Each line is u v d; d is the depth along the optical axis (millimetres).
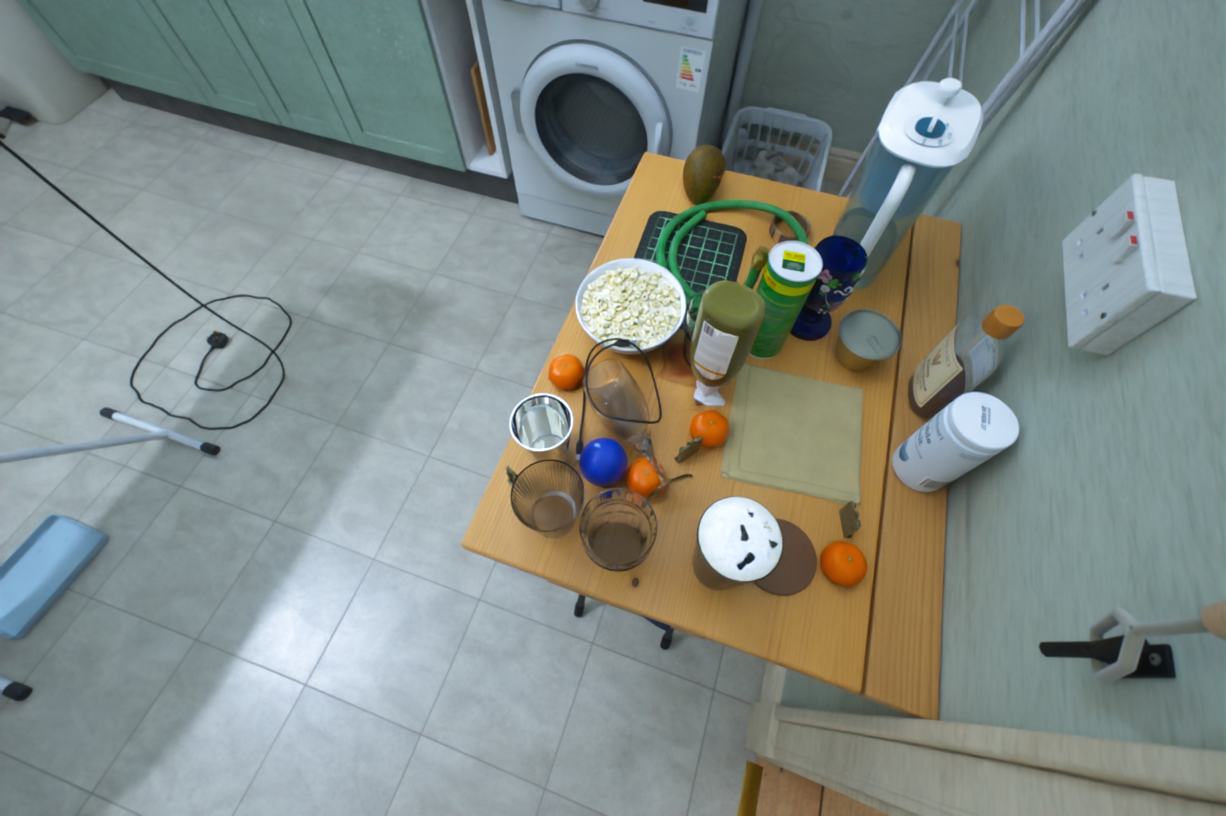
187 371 1692
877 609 654
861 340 771
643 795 1181
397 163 2070
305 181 2097
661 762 1208
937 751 565
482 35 1493
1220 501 379
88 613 1362
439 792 1184
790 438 759
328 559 1419
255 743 1230
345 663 1304
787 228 952
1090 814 386
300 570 1406
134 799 1187
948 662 617
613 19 1300
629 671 1294
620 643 1323
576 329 850
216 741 1233
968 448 608
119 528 1461
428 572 1403
